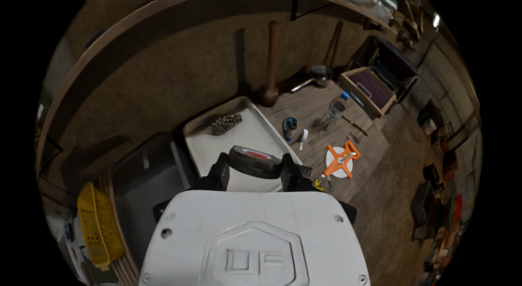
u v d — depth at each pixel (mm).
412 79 2051
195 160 467
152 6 74
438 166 1263
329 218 57
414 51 1434
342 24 483
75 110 153
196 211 59
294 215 59
